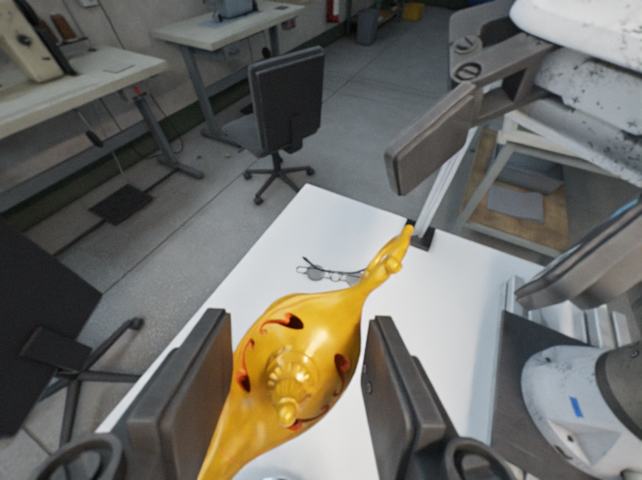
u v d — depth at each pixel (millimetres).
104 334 1265
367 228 524
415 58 3736
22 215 1613
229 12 1929
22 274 623
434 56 3801
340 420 326
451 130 102
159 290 1415
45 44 1191
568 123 112
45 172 1401
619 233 65
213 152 2221
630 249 63
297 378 75
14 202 1336
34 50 1143
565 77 101
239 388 88
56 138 1621
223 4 1895
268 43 2911
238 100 2830
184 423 54
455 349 381
